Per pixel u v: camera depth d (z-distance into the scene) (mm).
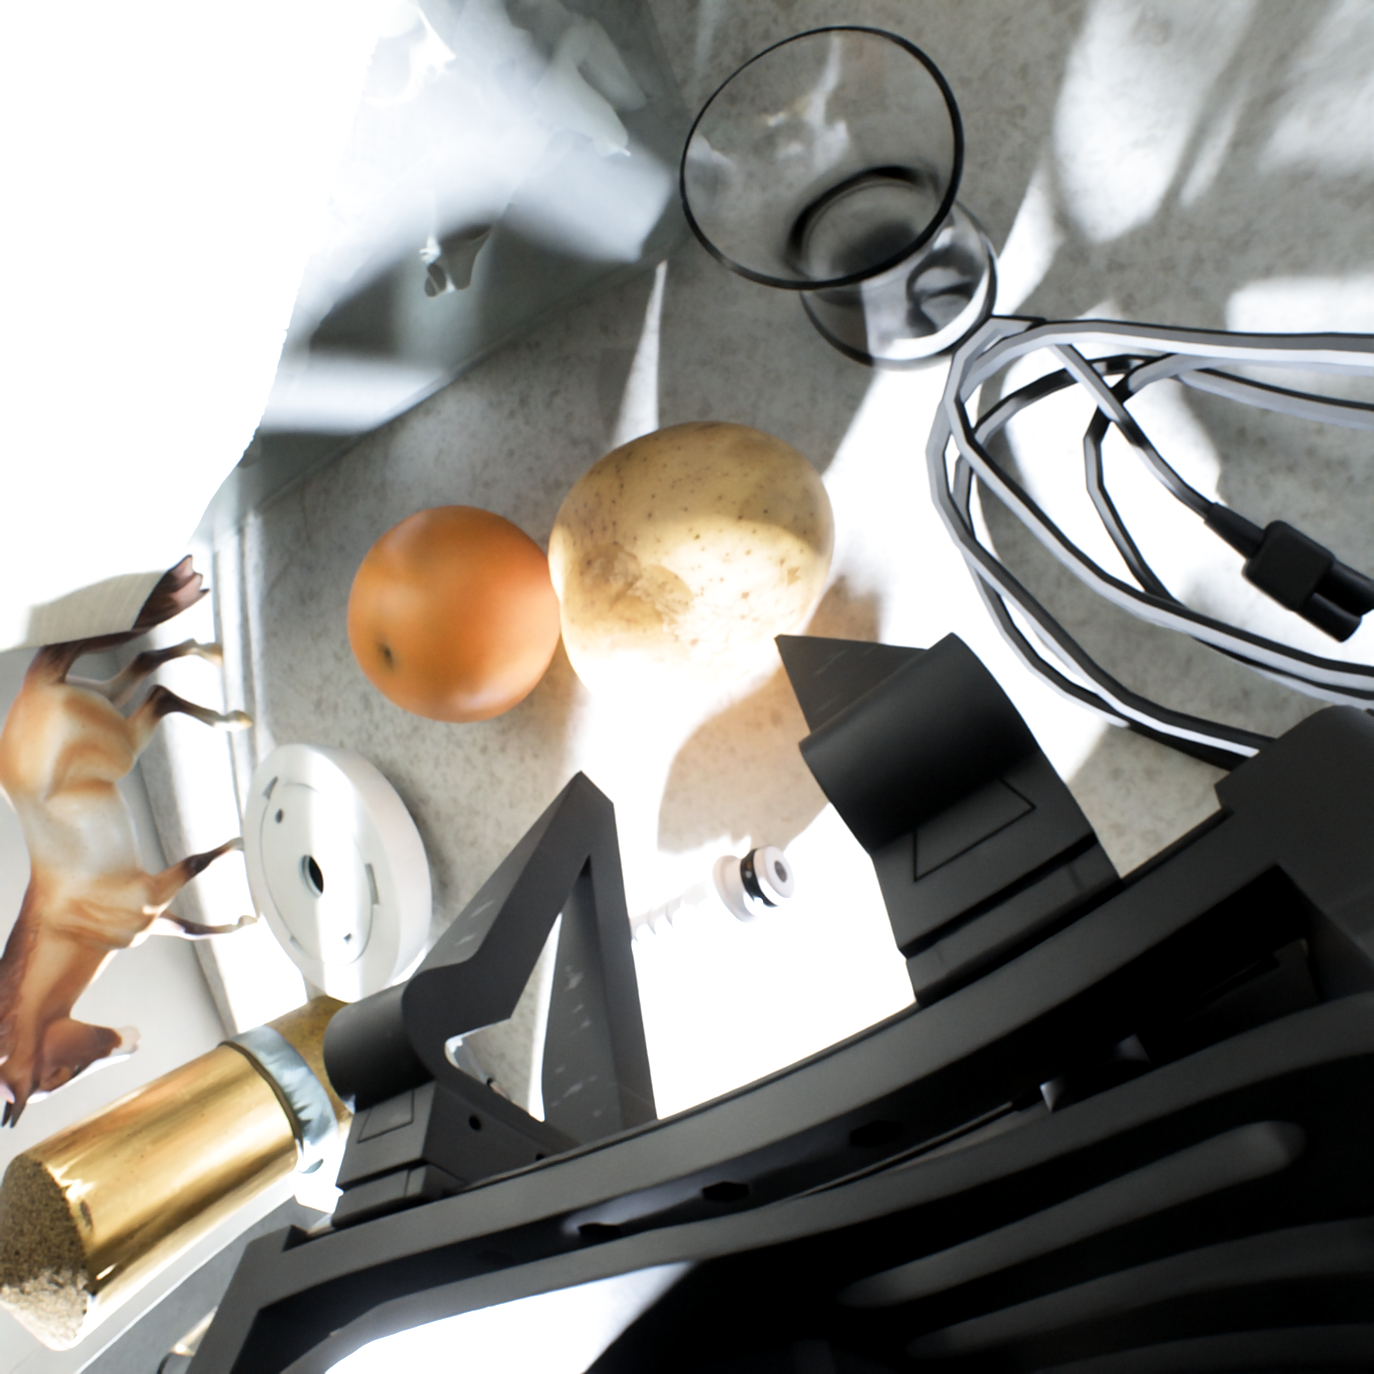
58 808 281
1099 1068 57
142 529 191
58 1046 277
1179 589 196
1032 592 216
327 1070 98
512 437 286
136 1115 267
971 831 69
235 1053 316
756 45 224
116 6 91
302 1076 322
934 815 74
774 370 240
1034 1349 54
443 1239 71
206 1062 305
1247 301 176
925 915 66
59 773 278
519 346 280
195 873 348
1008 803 69
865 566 237
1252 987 62
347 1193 86
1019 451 212
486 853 317
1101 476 188
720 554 197
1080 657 193
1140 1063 57
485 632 236
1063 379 194
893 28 204
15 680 399
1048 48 187
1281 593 175
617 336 262
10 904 371
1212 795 198
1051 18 186
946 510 200
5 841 376
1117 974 51
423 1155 83
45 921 281
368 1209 81
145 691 438
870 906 250
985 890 63
